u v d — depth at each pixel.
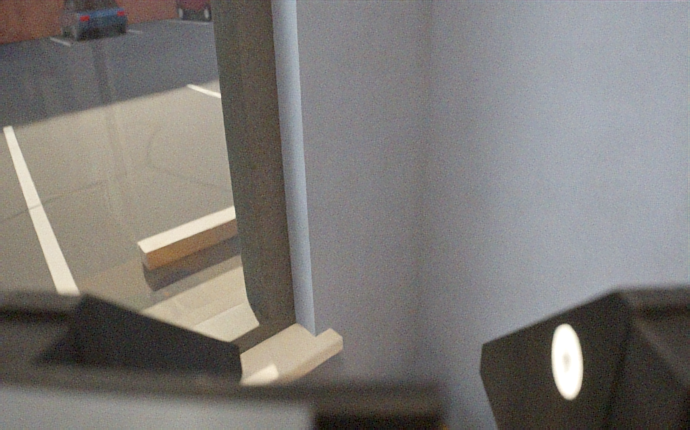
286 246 0.592
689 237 0.417
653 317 0.060
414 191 0.669
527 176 0.545
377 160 0.594
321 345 0.602
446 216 0.666
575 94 0.469
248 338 0.594
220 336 0.583
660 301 0.060
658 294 0.062
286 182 0.555
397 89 0.579
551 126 0.502
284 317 0.628
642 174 0.438
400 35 0.554
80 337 0.066
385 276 0.683
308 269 0.575
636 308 0.060
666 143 0.411
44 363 0.058
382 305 0.701
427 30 0.584
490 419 0.713
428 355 0.789
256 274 0.594
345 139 0.544
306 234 0.554
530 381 0.101
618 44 0.420
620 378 0.063
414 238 0.705
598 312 0.070
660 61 0.395
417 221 0.697
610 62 0.431
